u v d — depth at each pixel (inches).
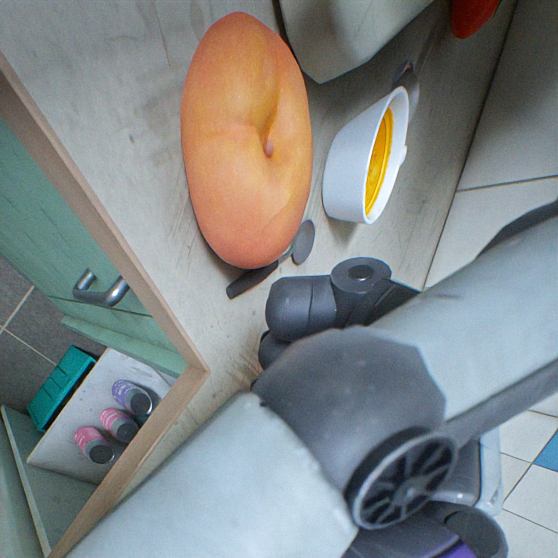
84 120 3.74
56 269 12.77
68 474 22.02
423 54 7.43
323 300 3.36
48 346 27.34
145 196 4.76
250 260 5.25
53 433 19.25
